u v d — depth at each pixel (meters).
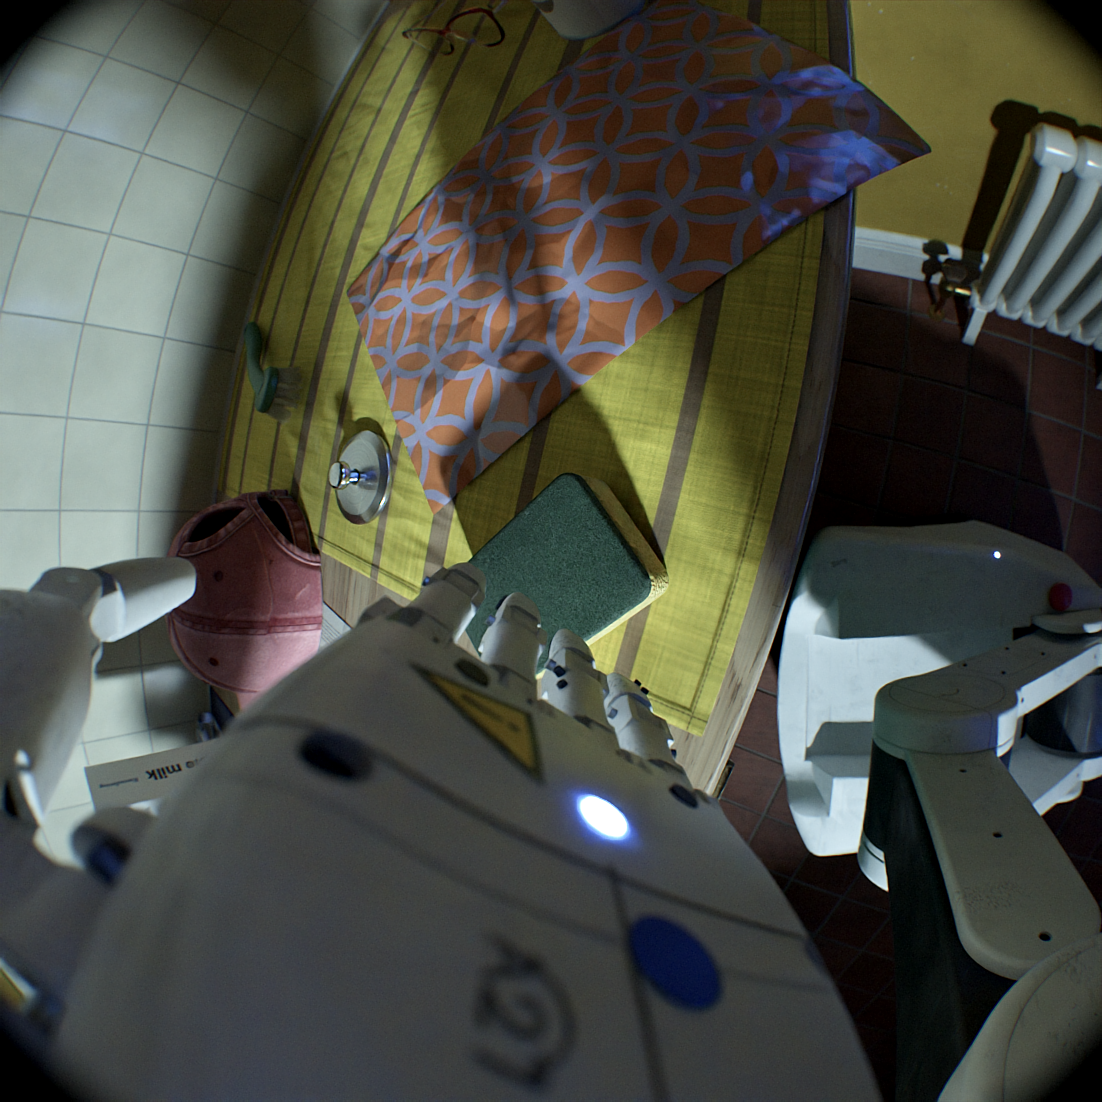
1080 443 0.620
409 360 0.302
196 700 0.532
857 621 0.610
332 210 0.374
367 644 0.055
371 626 0.065
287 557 0.343
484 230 0.268
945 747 0.307
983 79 0.254
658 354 0.215
